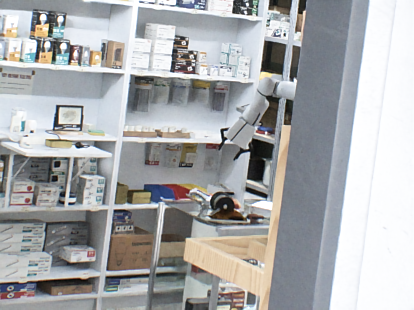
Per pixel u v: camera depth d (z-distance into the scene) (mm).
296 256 1878
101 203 6028
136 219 6424
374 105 1871
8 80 5829
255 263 4656
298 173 1891
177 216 6603
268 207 4617
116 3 5908
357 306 1889
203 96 6523
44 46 5706
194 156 6564
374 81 1865
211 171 6723
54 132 5865
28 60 5659
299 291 1865
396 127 1847
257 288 1988
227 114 6742
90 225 6161
